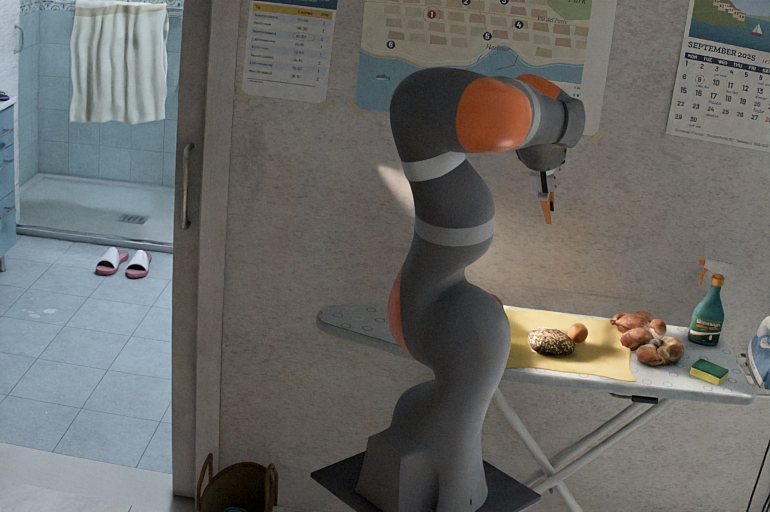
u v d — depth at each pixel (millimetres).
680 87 2241
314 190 2426
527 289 2480
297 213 2453
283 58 2303
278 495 2792
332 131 2364
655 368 2200
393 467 1741
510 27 2229
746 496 2673
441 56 2271
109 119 4423
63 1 4221
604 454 2650
